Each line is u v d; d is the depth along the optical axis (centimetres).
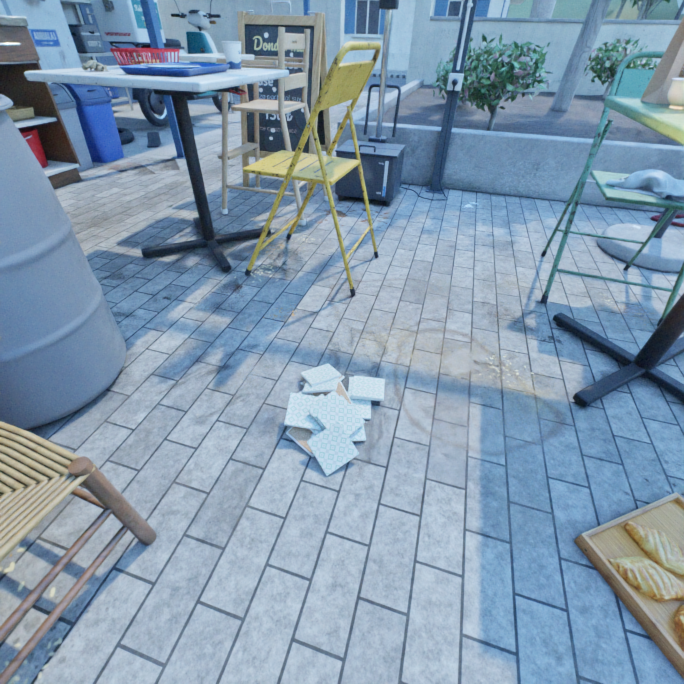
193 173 164.5
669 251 180.5
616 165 235.8
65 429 100.4
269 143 246.5
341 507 85.7
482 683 62.8
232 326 137.8
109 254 179.9
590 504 87.9
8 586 71.9
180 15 433.6
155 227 206.2
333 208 135.1
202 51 441.1
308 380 110.5
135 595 71.3
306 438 98.0
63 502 84.9
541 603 72.1
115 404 107.6
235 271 170.0
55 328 89.4
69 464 60.1
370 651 65.7
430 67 582.4
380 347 130.6
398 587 73.5
